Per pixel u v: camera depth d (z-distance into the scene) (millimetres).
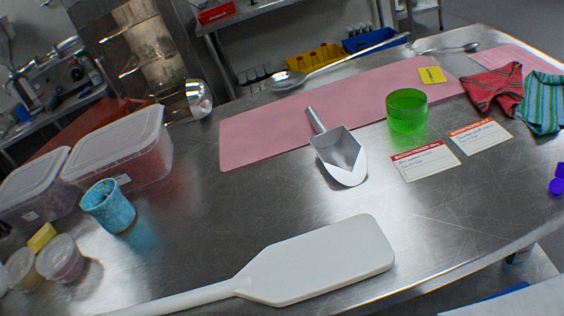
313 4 2460
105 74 1817
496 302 442
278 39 2594
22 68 2036
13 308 564
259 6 1845
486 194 462
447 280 411
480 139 549
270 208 585
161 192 720
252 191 633
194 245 569
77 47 2312
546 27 2502
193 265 535
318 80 896
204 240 572
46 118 1979
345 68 906
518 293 437
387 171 567
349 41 2434
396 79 778
